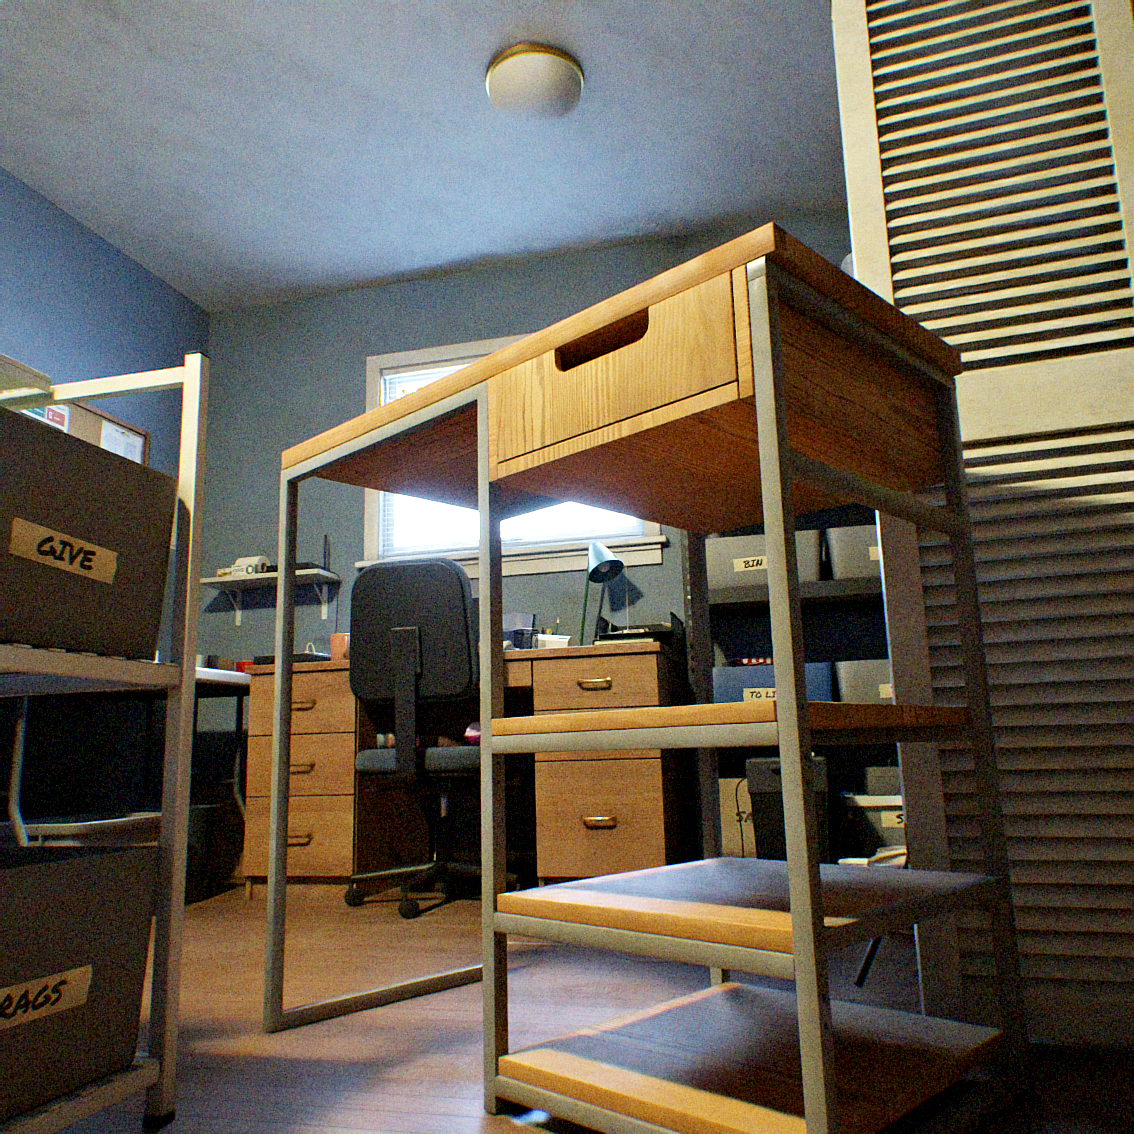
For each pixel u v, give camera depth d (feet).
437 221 11.785
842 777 10.596
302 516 12.995
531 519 12.121
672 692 9.945
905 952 6.507
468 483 5.997
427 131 10.098
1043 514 4.942
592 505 4.683
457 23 8.635
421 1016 5.237
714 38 8.906
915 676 4.760
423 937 7.547
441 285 13.064
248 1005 5.596
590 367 3.859
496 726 4.021
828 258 11.693
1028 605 4.686
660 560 11.528
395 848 10.571
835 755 10.656
